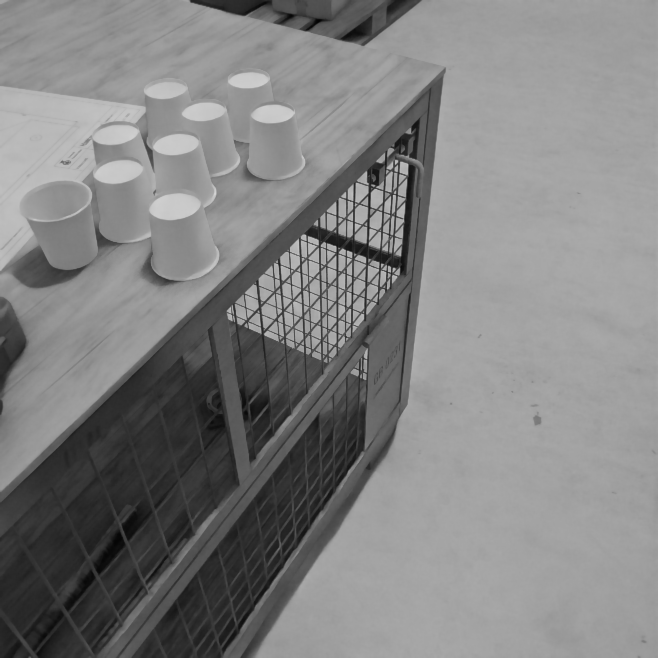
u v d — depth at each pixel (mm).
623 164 2749
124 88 1144
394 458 1825
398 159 1171
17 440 670
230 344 901
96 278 828
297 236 952
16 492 654
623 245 2411
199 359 1883
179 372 1852
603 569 1616
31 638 1354
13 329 724
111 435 1715
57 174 974
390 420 1724
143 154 917
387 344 1492
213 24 1311
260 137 931
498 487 1765
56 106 1103
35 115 1085
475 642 1505
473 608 1556
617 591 1580
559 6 3792
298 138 958
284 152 944
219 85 1149
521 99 3104
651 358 2057
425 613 1549
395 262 1513
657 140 2867
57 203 844
